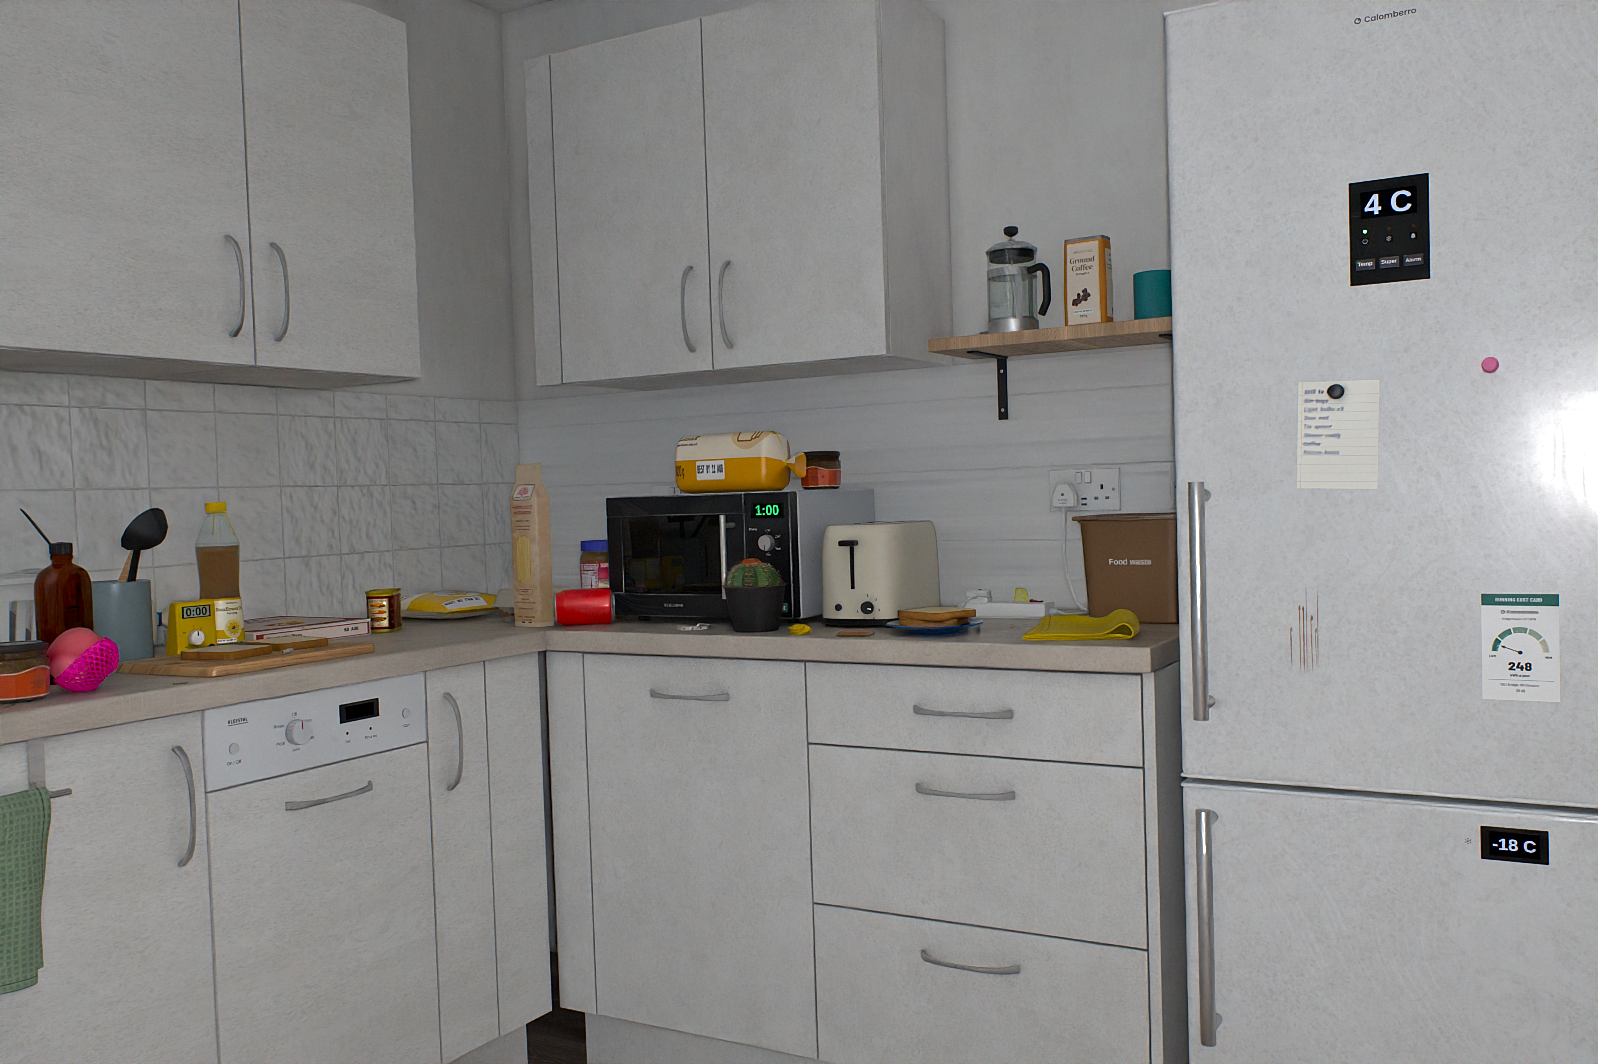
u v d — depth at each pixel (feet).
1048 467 9.126
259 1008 6.971
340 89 8.573
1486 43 5.813
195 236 7.675
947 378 9.464
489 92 11.234
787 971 8.056
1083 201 8.946
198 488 8.836
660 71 9.316
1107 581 8.055
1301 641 6.312
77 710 6.086
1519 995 5.927
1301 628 6.309
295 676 7.104
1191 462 6.526
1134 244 8.790
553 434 11.264
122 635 7.392
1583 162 5.655
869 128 8.540
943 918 7.525
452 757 8.160
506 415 11.333
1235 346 6.397
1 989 5.659
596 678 8.677
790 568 8.469
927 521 8.699
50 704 6.041
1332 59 6.123
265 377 8.686
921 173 9.022
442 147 10.769
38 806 5.798
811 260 8.794
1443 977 6.076
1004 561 9.316
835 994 7.898
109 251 7.230
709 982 8.345
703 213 9.195
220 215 7.816
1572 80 5.661
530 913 8.739
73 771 6.135
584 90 9.651
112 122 7.252
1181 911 7.267
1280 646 6.360
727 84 9.050
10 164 6.783
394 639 8.495
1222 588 6.481
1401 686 6.105
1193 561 6.347
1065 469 9.038
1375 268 6.072
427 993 7.967
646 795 8.520
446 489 10.735
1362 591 6.168
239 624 8.005
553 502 11.299
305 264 8.328
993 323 8.736
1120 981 7.033
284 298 8.192
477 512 11.029
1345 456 6.174
